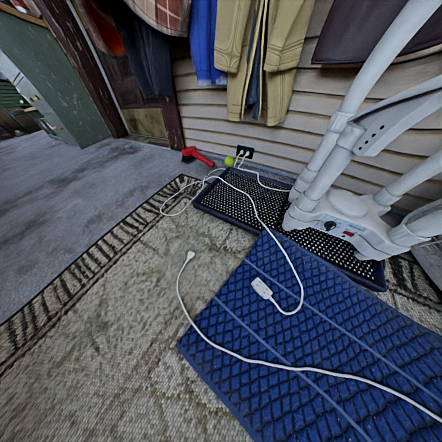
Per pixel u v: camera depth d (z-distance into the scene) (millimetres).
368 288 323
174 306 342
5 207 711
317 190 292
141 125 1246
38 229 561
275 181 624
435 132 327
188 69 574
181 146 954
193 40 395
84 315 329
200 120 755
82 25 774
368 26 257
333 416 196
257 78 412
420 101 120
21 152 1618
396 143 375
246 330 296
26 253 474
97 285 383
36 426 210
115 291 371
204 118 734
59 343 285
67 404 222
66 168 1002
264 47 376
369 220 313
